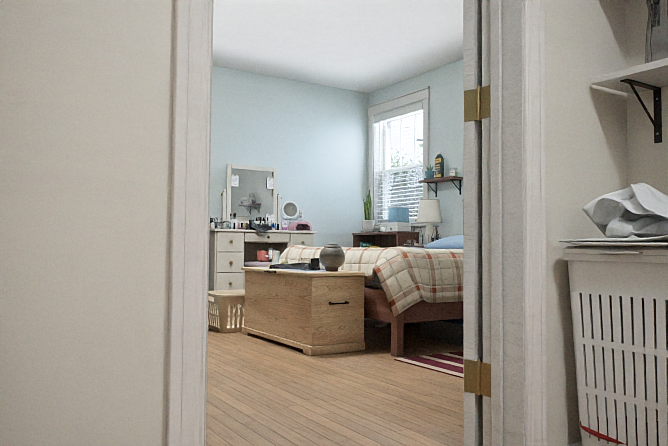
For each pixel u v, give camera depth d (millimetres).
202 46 1072
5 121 907
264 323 3808
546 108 1599
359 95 6987
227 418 2087
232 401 2314
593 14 1727
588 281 1500
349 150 6885
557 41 1633
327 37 5181
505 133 1591
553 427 1572
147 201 1018
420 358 3215
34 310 920
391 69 6103
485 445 1616
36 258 923
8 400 897
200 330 1054
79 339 953
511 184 1568
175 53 1043
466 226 1687
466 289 1679
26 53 925
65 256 946
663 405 1344
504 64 1601
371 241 6805
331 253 3458
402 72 6205
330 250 3468
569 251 1537
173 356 1017
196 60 1063
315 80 6535
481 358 1687
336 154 6786
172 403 1013
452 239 5053
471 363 1659
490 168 1632
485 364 1624
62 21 955
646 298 1374
